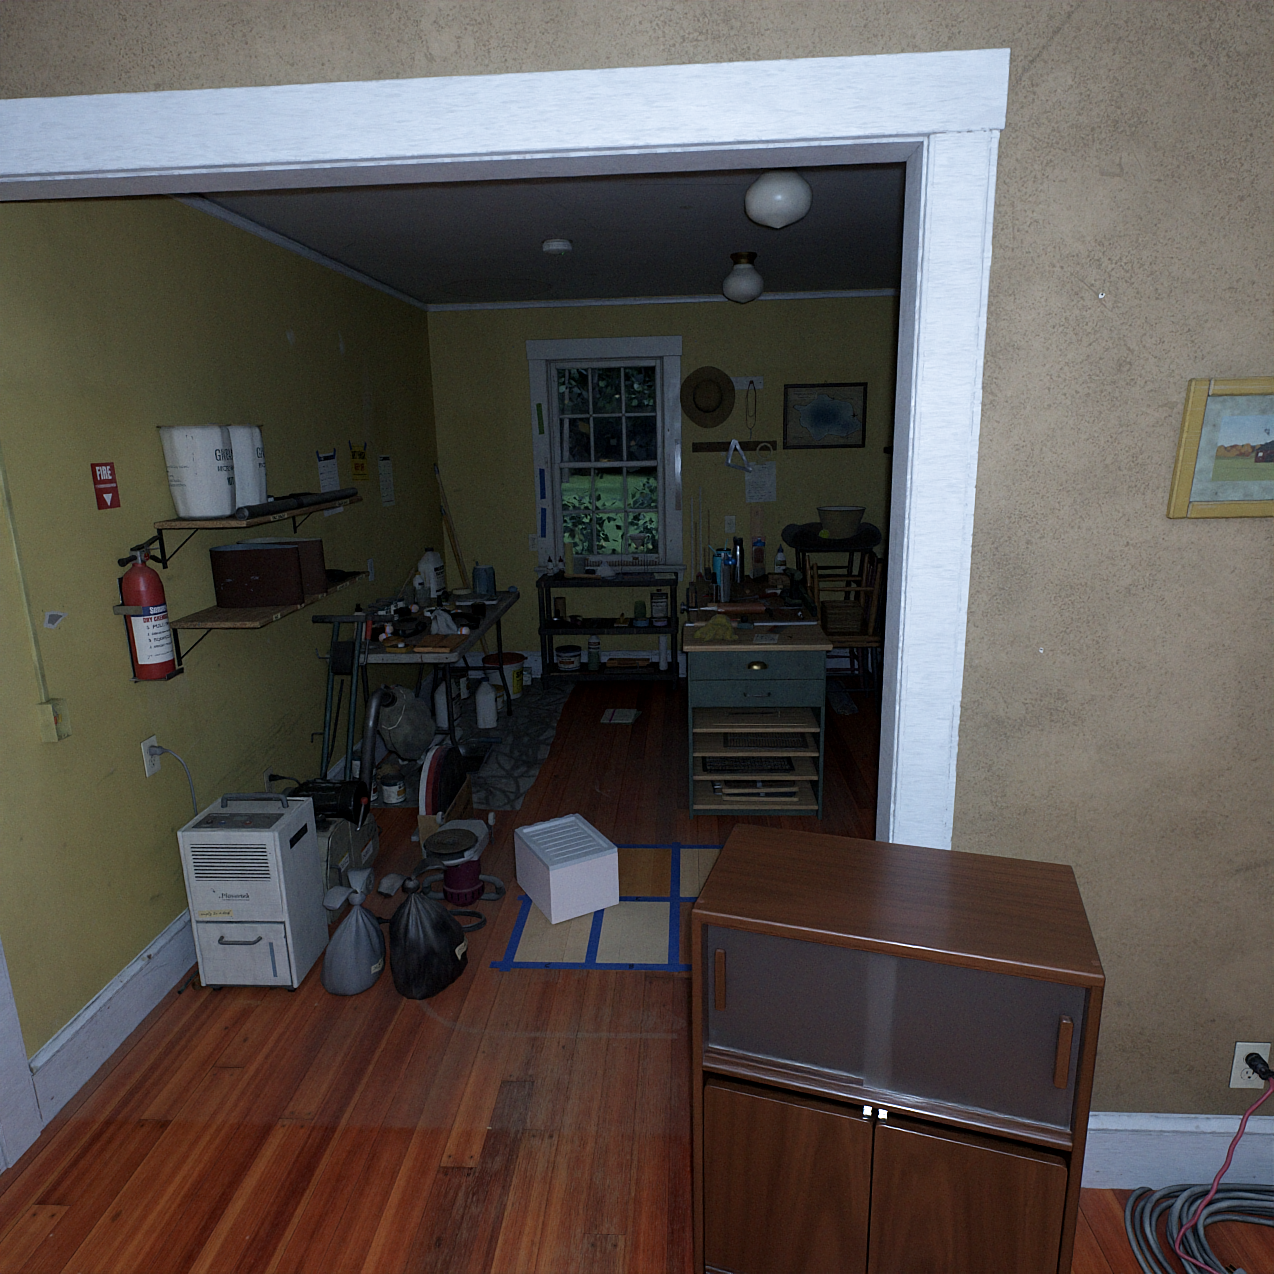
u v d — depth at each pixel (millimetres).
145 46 1522
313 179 1621
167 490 2756
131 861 2562
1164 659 1670
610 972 2747
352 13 1491
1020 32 1438
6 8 1521
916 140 1485
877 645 4972
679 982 2689
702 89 1465
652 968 2761
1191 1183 1918
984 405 1580
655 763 4448
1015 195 1496
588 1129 2133
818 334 5437
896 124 1460
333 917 2992
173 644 2781
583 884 3035
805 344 5456
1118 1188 1932
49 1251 1847
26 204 2176
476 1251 1823
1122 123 1461
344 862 3090
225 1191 1983
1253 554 1614
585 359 5559
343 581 3445
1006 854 1784
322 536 3926
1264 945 1797
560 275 4637
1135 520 1612
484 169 1586
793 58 1467
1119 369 1552
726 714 3840
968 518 1604
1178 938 1805
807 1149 1423
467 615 4342
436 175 1615
